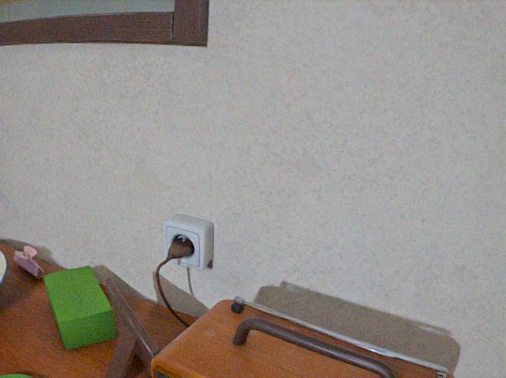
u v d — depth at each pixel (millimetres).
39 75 778
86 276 781
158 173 741
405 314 650
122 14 639
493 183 537
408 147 569
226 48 621
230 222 717
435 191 573
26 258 841
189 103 674
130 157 753
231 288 762
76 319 670
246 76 624
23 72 794
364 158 598
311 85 593
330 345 411
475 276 587
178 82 669
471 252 579
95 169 795
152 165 740
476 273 585
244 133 655
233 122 656
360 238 639
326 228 655
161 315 790
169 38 623
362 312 678
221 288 771
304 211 660
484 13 471
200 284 787
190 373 427
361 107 576
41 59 764
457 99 523
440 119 540
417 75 533
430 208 584
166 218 766
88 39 679
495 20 468
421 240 603
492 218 552
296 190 654
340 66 569
